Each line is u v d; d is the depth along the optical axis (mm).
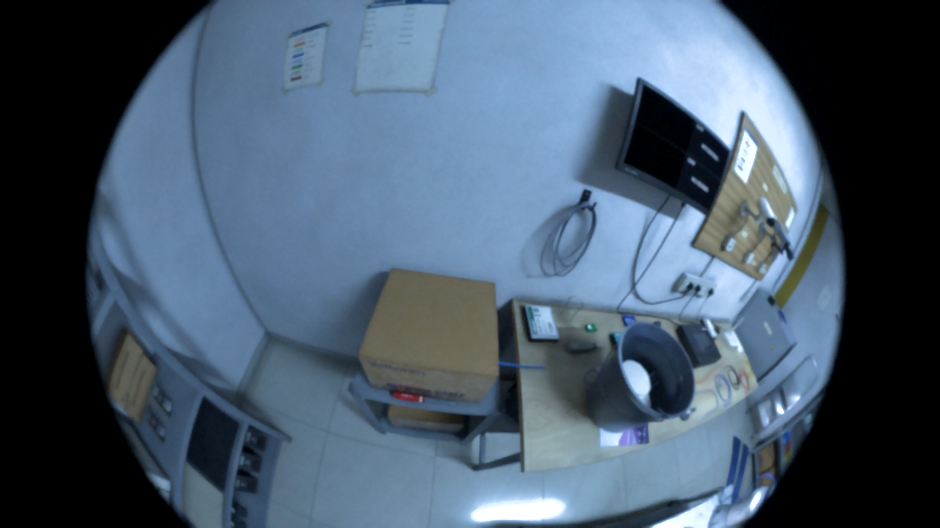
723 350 797
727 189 478
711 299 878
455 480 939
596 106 452
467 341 606
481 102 485
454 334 616
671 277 799
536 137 535
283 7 188
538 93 455
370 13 294
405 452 1026
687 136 377
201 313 682
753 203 464
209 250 724
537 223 702
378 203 682
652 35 245
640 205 620
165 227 402
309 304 1027
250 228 740
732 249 637
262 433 765
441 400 668
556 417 566
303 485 700
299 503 599
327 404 1130
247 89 369
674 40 222
